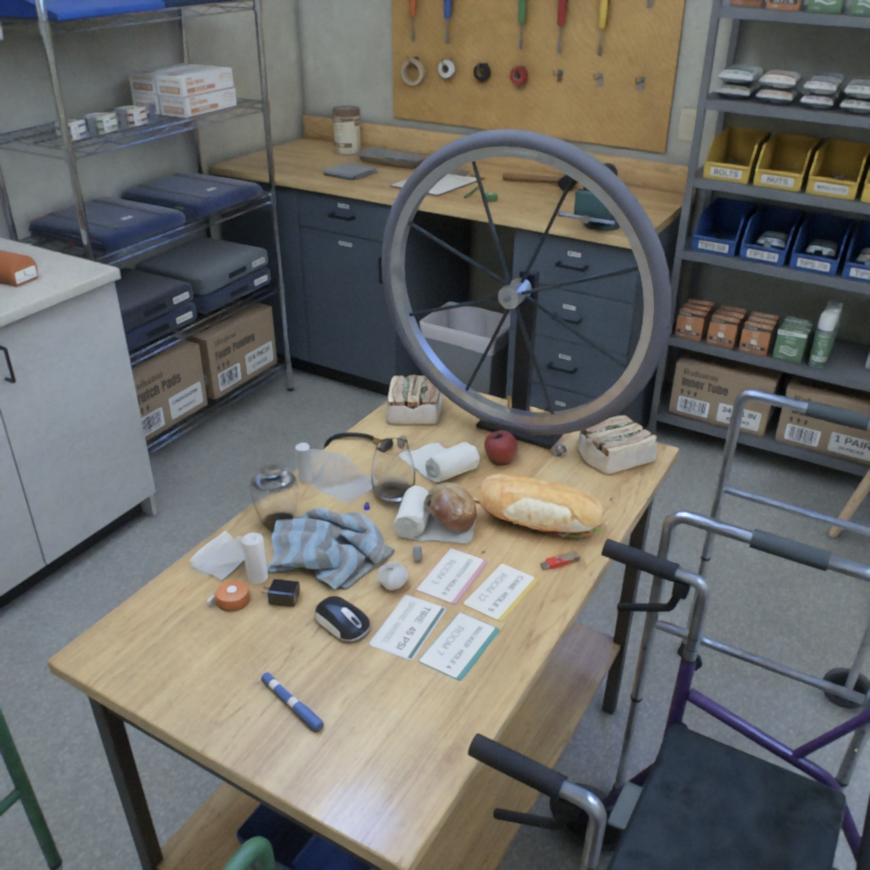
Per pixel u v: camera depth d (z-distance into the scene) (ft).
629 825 4.309
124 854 6.077
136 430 8.894
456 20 10.880
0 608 8.255
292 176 10.865
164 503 9.781
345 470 5.563
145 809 4.905
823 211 9.709
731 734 7.030
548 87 10.666
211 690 4.053
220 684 4.086
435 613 4.512
